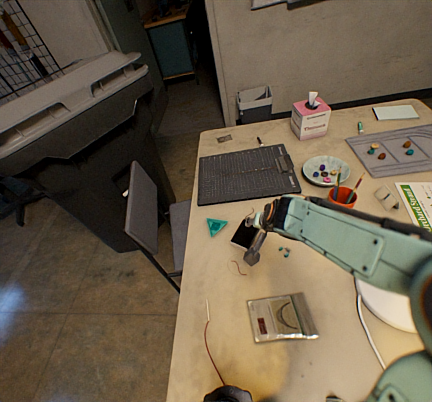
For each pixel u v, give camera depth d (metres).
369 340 0.490
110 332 1.334
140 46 2.553
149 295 1.433
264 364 0.505
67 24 1.873
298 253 0.656
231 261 0.685
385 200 0.687
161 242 1.686
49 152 0.900
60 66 2.127
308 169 0.849
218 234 0.759
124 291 1.489
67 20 1.853
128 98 1.060
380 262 0.160
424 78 1.998
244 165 0.941
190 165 2.226
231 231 0.756
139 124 1.212
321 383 0.465
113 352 1.259
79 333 1.370
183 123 2.819
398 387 0.126
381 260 0.160
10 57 1.895
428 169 0.740
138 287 1.486
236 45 1.905
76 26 1.880
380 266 0.160
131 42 2.341
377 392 0.136
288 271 0.629
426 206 0.664
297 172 0.867
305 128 0.939
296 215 0.279
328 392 0.454
